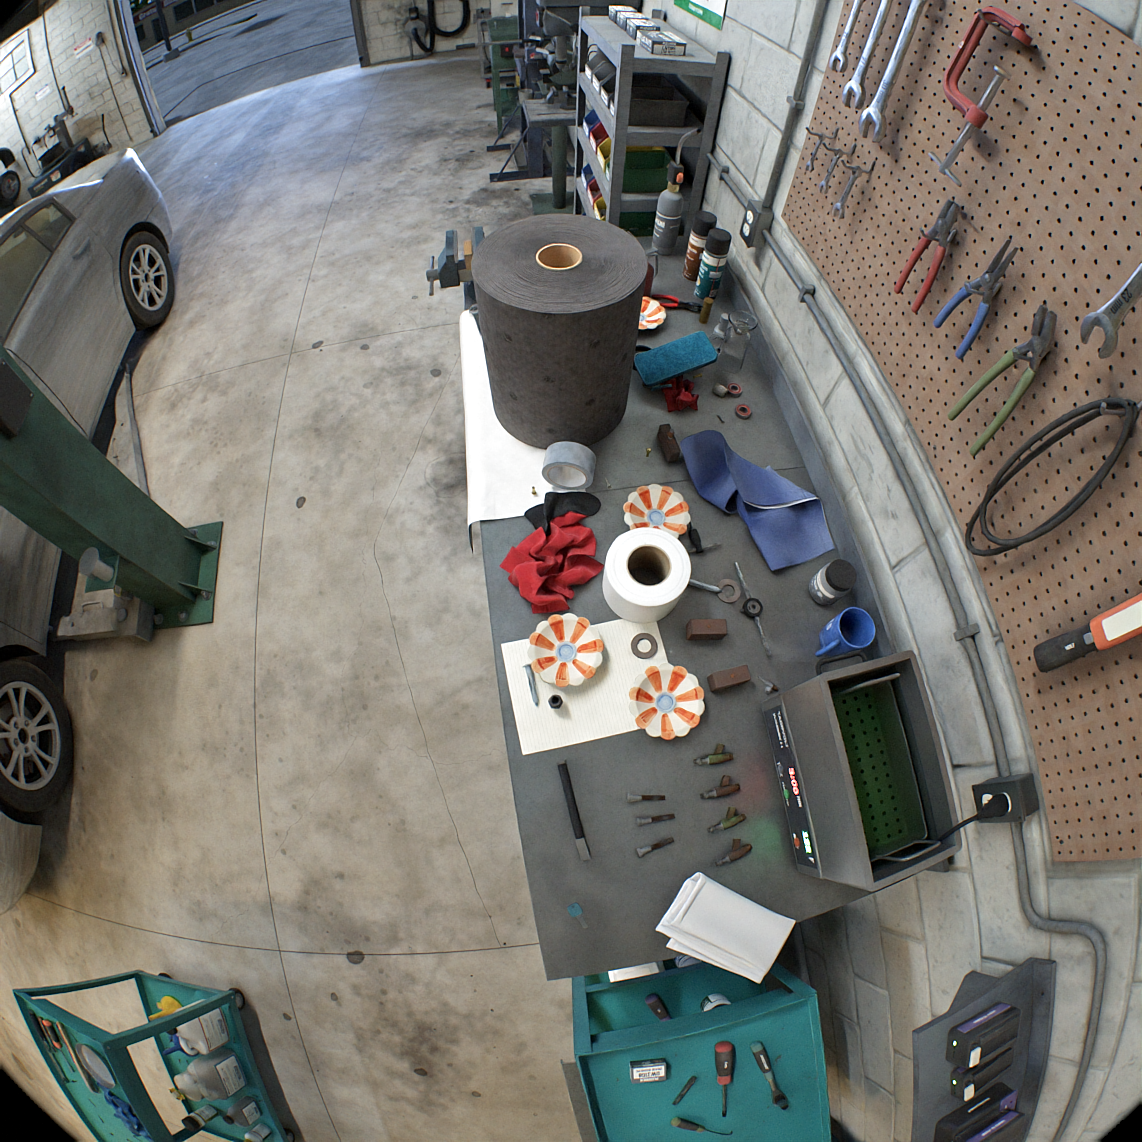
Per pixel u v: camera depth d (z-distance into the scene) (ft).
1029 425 1.855
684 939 2.451
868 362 3.087
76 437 3.941
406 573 6.507
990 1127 0.920
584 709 3.131
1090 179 1.105
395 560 6.573
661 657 3.283
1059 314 1.534
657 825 2.859
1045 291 1.570
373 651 6.072
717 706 3.167
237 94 15.684
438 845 5.197
